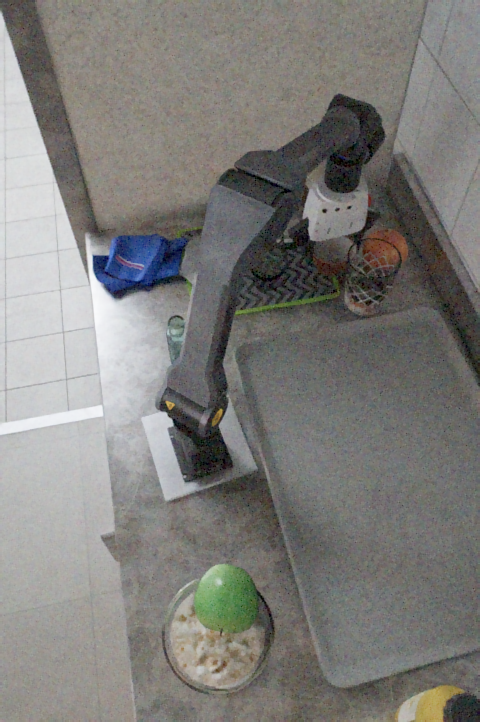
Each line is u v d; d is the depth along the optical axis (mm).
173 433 964
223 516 904
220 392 811
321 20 1019
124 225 1295
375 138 955
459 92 979
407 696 776
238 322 1096
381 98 1168
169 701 775
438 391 1002
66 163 1135
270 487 902
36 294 2299
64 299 2284
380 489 912
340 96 876
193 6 959
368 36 1059
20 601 1705
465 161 998
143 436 976
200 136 1155
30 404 2043
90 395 2060
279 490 907
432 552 861
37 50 958
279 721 762
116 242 1166
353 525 883
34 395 2062
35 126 2843
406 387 1006
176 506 913
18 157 2728
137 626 823
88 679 1598
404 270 1159
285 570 861
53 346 2170
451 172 1049
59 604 1699
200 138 1158
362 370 1025
